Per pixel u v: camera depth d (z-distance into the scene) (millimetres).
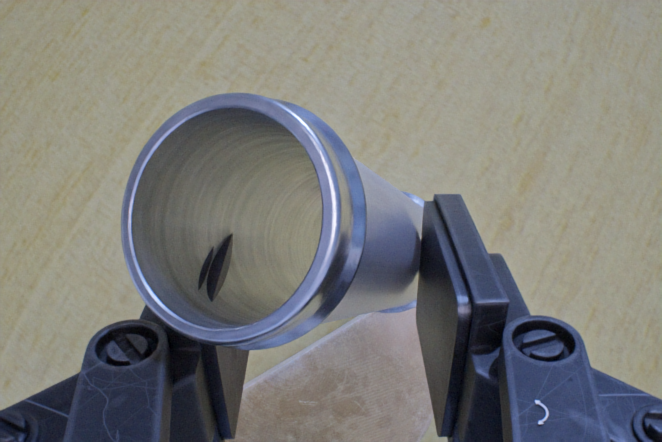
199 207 90
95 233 281
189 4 305
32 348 269
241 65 298
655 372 272
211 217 94
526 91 298
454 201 109
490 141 293
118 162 287
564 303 278
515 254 282
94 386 67
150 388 67
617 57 304
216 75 297
